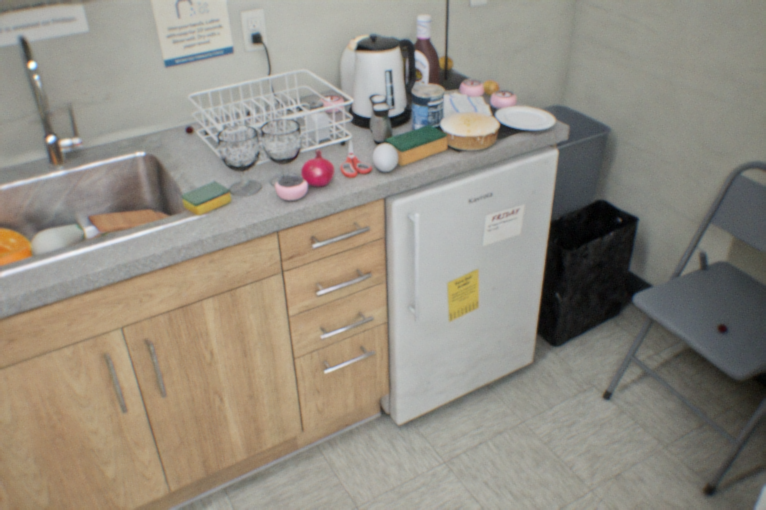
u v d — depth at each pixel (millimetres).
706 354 1872
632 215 2494
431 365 2150
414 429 2252
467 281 2049
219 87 1942
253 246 1661
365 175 1755
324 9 2103
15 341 1470
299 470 2132
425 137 1819
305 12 2077
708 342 1900
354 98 1987
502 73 2573
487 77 2545
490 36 2465
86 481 1737
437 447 2189
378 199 1787
